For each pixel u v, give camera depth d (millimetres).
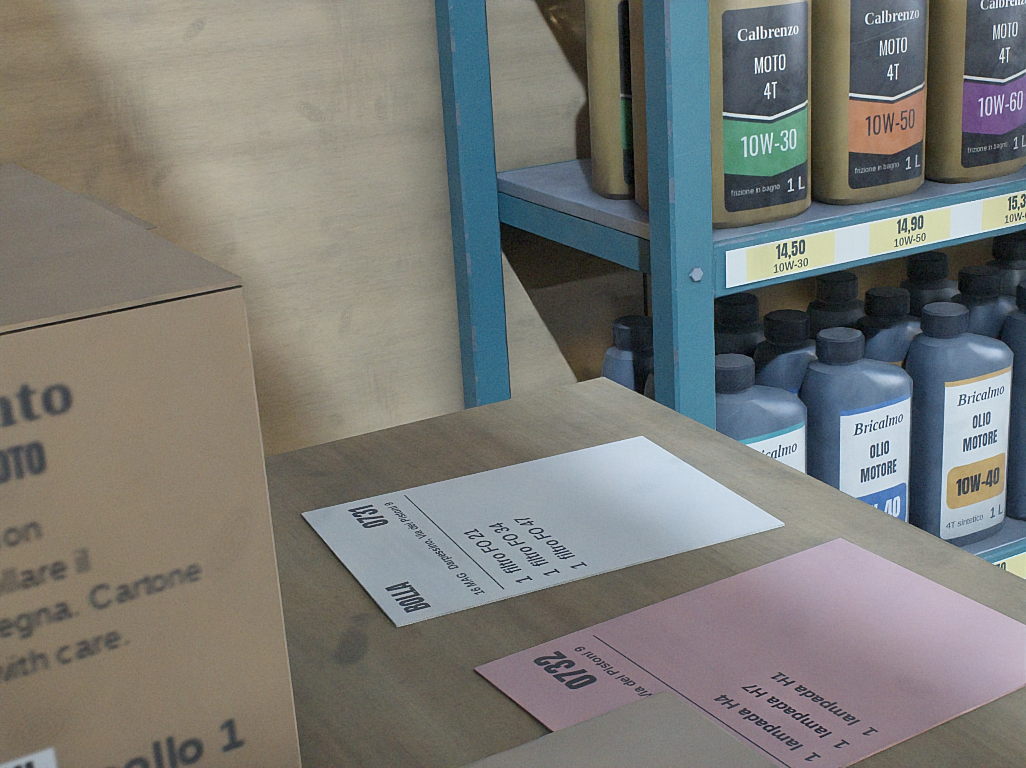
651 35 1156
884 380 1377
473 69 1471
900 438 1404
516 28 1532
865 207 1301
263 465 536
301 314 1501
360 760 595
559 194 1425
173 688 539
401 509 822
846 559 733
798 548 750
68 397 492
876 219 1286
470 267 1527
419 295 1558
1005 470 1489
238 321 517
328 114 1460
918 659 640
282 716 566
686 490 823
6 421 484
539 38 1547
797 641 660
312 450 917
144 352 502
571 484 840
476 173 1502
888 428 1391
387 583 738
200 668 543
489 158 1505
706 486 826
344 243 1503
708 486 826
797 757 577
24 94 1322
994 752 574
